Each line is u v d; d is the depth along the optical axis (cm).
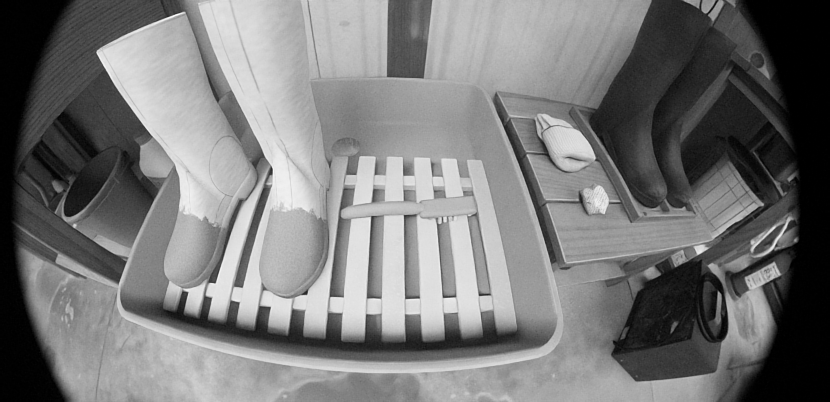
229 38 16.5
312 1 39.1
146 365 43.5
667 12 21.8
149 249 28.6
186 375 45.6
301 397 48.6
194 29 38.2
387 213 39.5
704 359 27.0
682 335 34.1
